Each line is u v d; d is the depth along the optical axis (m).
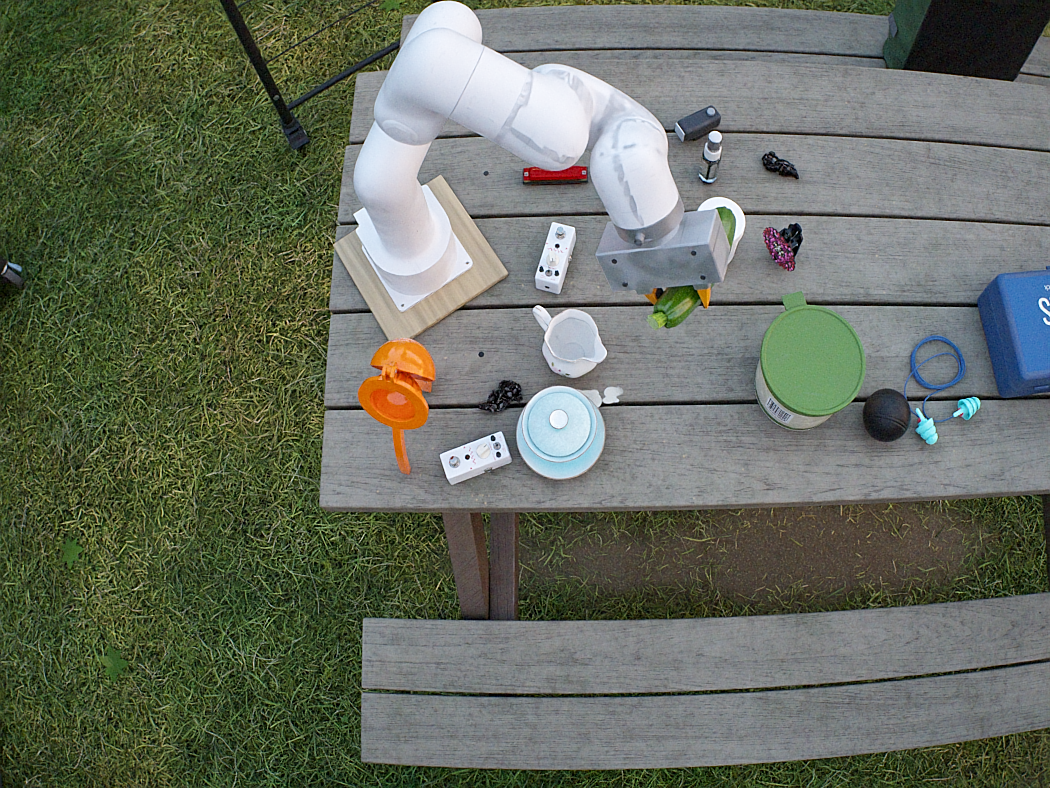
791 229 1.263
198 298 2.199
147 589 1.996
